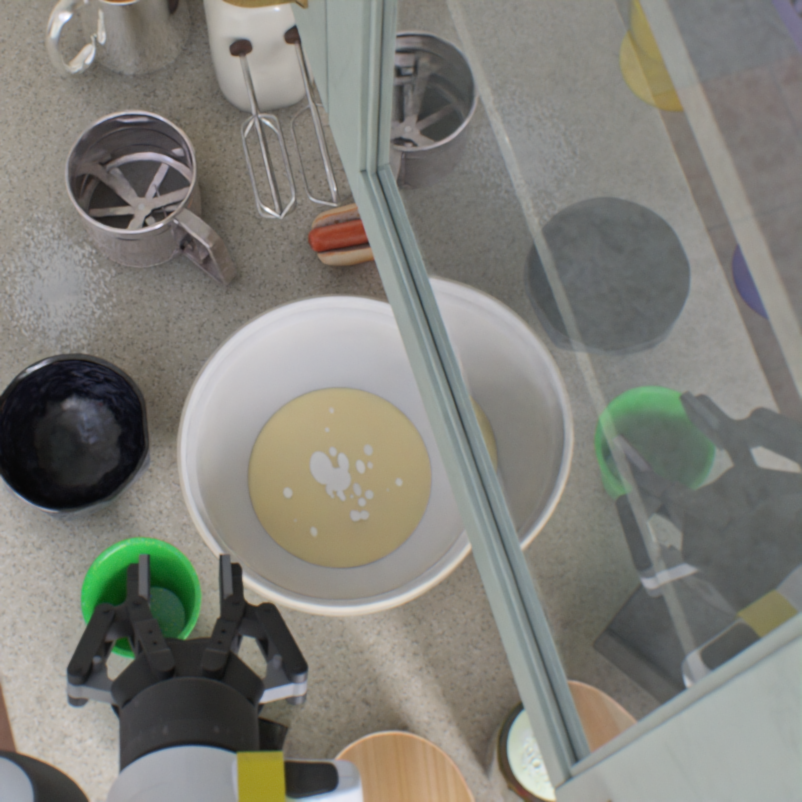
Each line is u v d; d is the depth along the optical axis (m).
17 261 1.510
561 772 0.810
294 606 1.298
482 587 1.404
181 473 1.326
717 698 0.477
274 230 1.507
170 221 1.427
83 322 1.490
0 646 1.409
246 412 1.417
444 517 1.382
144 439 1.385
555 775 0.828
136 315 1.489
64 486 1.430
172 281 1.497
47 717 1.390
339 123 0.924
